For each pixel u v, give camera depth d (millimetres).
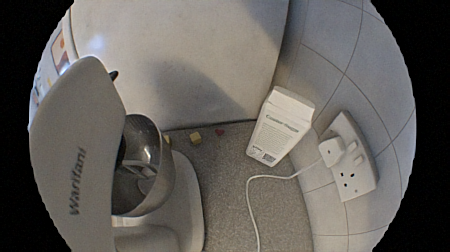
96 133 72
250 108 413
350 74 111
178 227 205
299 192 281
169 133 407
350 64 104
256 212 259
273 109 197
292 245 181
